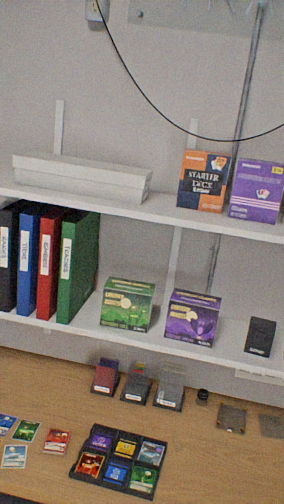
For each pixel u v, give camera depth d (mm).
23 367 1748
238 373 1709
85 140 1543
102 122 1515
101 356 1707
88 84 1485
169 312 1415
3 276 1428
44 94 1521
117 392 1680
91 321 1482
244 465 1434
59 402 1593
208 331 1407
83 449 1401
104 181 1340
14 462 1335
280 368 1368
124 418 1560
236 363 1371
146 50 1423
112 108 1495
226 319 1609
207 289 1606
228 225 1266
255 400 1732
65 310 1426
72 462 1362
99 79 1475
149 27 1401
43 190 1364
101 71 1466
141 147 1517
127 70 1368
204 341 1420
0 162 1622
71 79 1490
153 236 1605
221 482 1362
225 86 1414
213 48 1387
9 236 1382
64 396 1625
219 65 1399
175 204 1406
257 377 1700
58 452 1379
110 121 1509
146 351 1752
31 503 1291
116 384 1684
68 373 1747
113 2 1398
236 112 1431
